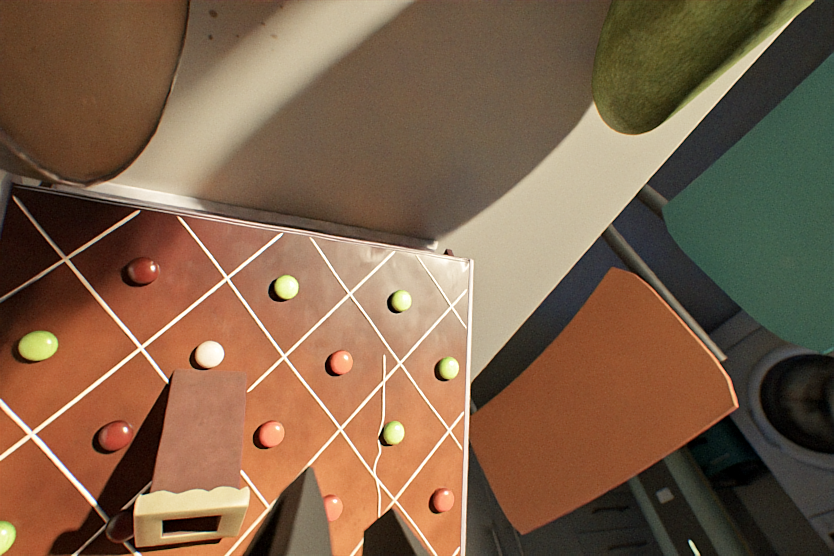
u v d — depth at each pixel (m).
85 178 0.116
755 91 1.149
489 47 0.205
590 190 0.280
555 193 0.276
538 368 0.669
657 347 0.507
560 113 0.236
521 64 0.213
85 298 0.171
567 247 0.314
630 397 0.545
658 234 1.480
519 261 0.315
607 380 0.571
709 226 0.454
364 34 0.190
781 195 0.413
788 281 0.404
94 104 0.114
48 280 0.167
